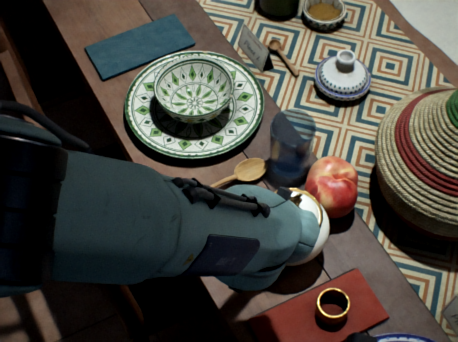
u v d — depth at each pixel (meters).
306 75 1.348
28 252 0.389
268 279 0.712
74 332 1.850
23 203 0.385
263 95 1.293
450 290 1.095
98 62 1.364
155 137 1.247
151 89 1.312
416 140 1.078
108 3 1.469
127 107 1.283
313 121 1.172
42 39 1.829
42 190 0.396
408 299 1.090
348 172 1.138
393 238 1.150
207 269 0.572
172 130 1.269
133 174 0.476
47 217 0.402
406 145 1.088
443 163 1.047
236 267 0.625
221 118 1.283
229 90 1.264
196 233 0.522
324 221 1.072
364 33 1.412
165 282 1.438
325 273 1.118
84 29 1.426
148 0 1.472
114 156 1.617
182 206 0.503
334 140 1.262
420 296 1.091
